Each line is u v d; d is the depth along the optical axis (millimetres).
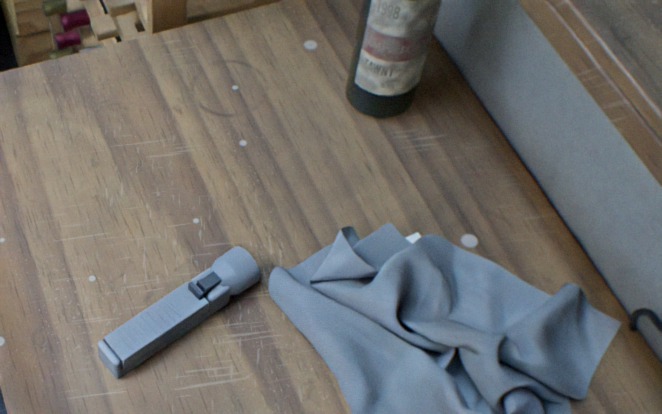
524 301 932
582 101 907
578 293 912
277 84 1102
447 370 883
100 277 979
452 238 977
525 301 932
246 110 1085
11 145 1079
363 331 901
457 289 940
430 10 941
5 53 2435
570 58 576
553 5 578
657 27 565
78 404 905
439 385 856
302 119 1072
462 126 1052
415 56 989
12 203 1036
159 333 907
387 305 889
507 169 1018
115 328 946
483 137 1043
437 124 1056
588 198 938
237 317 944
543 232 974
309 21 1152
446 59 1106
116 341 905
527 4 603
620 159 877
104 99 1107
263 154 1050
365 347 898
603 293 932
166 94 1105
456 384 853
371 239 967
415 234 981
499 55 1020
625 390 878
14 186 1048
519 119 1016
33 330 951
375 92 1031
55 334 947
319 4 1166
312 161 1040
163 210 1018
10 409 907
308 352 919
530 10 601
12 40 2389
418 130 1053
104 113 1096
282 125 1070
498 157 1027
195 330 939
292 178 1030
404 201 1005
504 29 998
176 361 923
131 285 971
